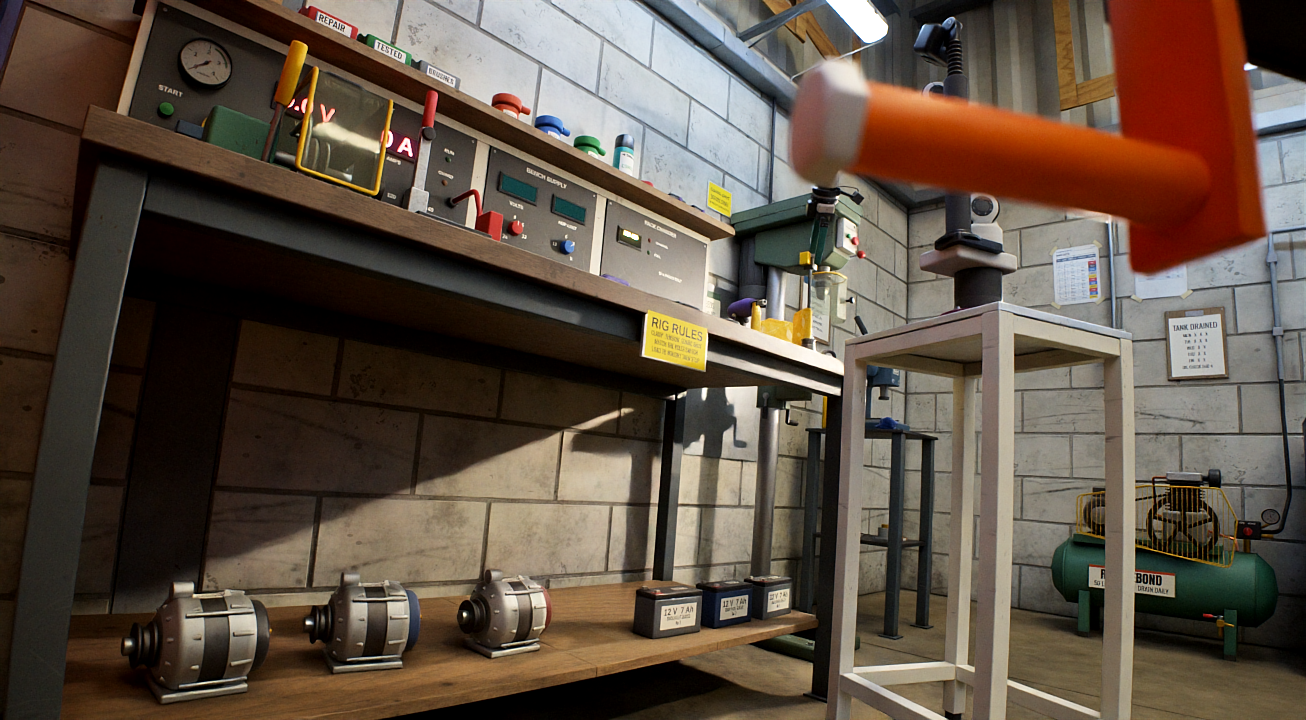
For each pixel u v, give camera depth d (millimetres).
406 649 1044
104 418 1156
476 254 938
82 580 1114
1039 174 132
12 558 1041
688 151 2410
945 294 3579
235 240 760
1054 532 2999
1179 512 2371
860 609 2843
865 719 1490
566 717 1378
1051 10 3536
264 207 760
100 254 637
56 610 593
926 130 127
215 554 1277
